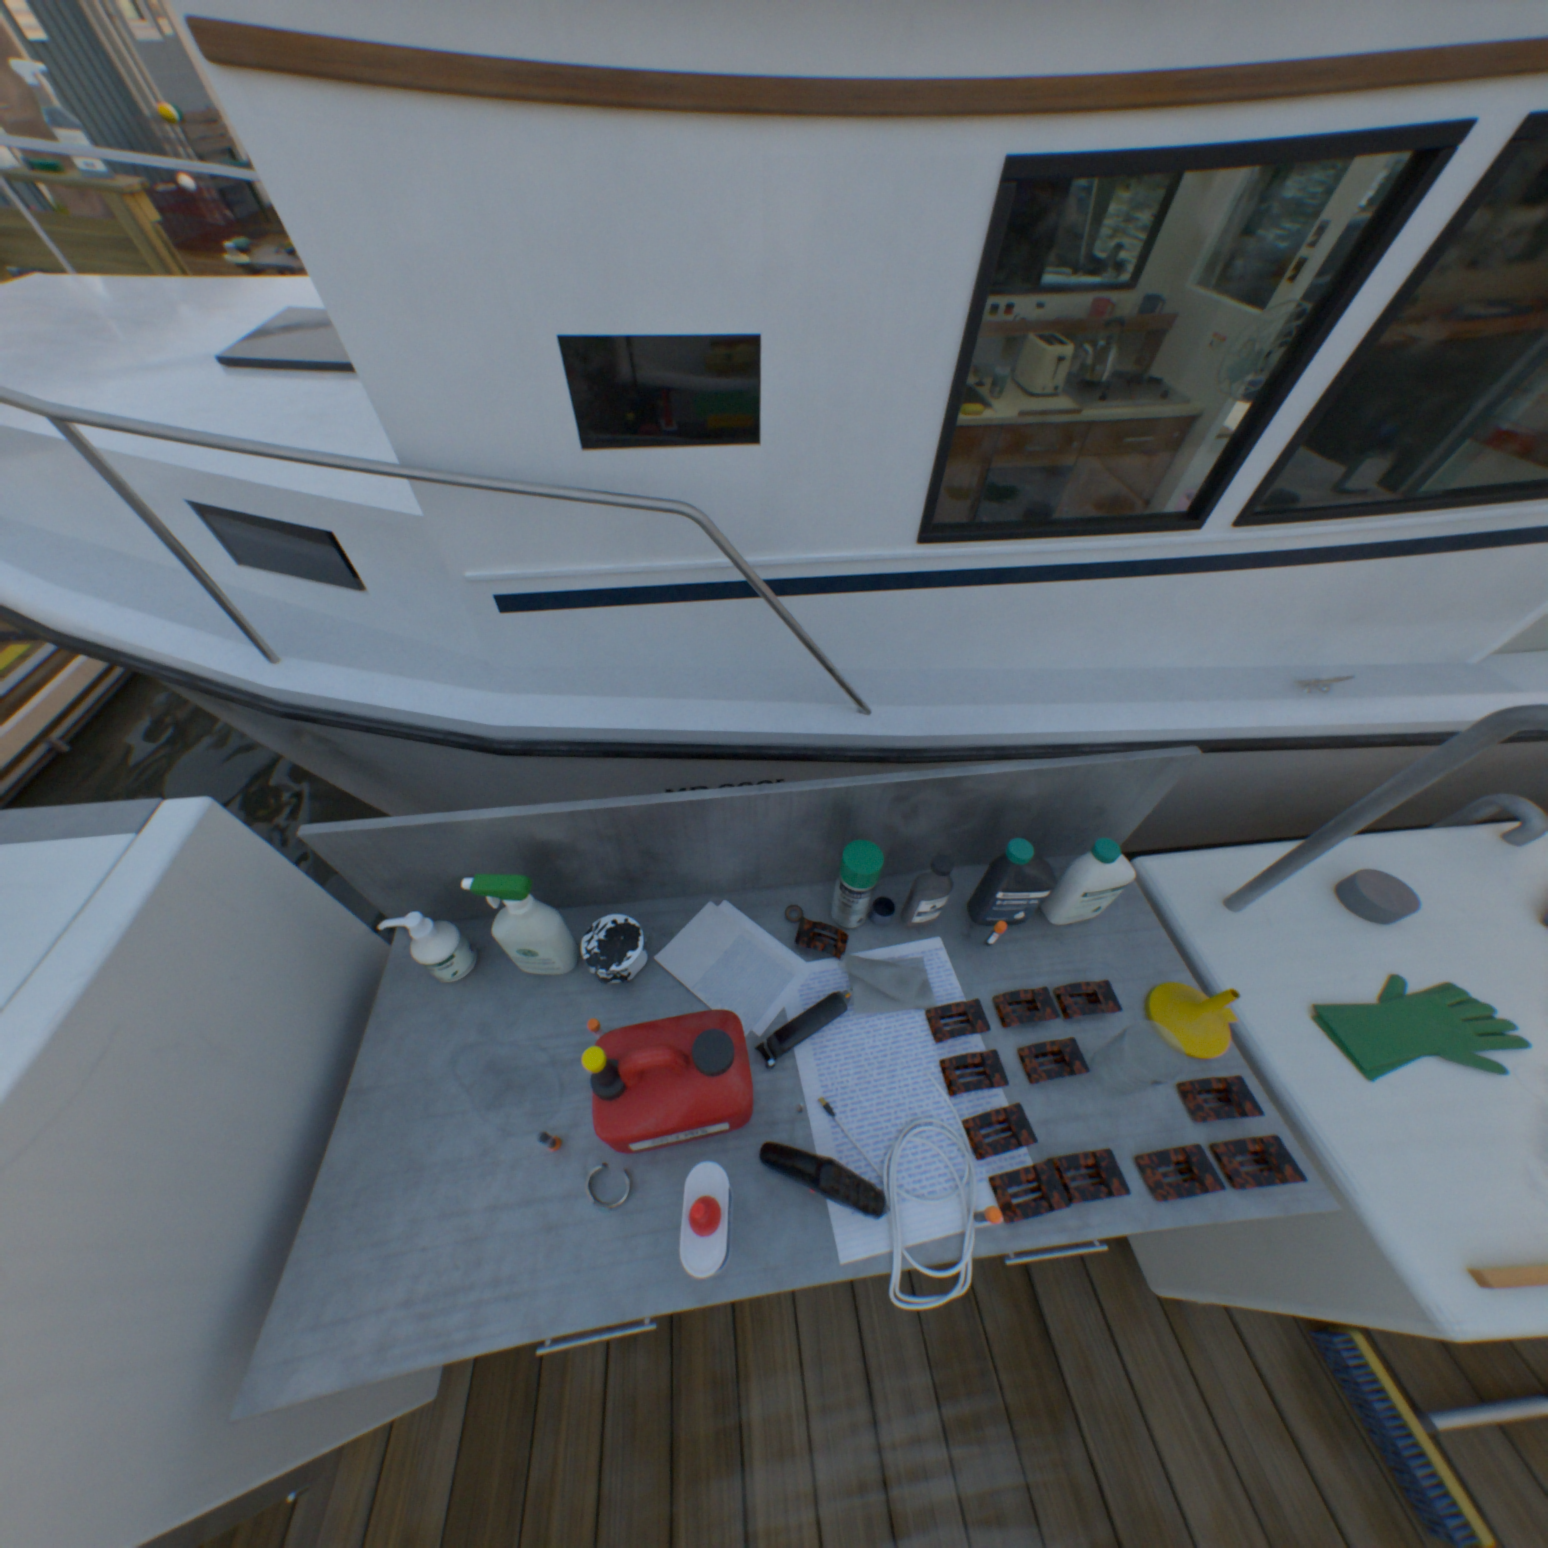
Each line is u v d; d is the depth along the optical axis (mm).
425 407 1030
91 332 1731
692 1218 651
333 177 830
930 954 1055
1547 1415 1356
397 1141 857
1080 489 2995
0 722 2574
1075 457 2864
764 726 1460
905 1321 1398
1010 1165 854
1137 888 1152
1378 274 1091
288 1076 886
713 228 905
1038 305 2826
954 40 812
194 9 738
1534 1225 915
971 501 2967
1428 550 1581
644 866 1020
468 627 1395
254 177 2191
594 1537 1213
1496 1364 1423
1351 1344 1372
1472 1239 899
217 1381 772
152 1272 695
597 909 1097
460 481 1039
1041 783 984
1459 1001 1105
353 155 818
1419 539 1549
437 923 963
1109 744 1637
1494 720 806
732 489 1207
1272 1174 839
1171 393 2827
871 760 1529
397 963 1022
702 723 1438
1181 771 1013
